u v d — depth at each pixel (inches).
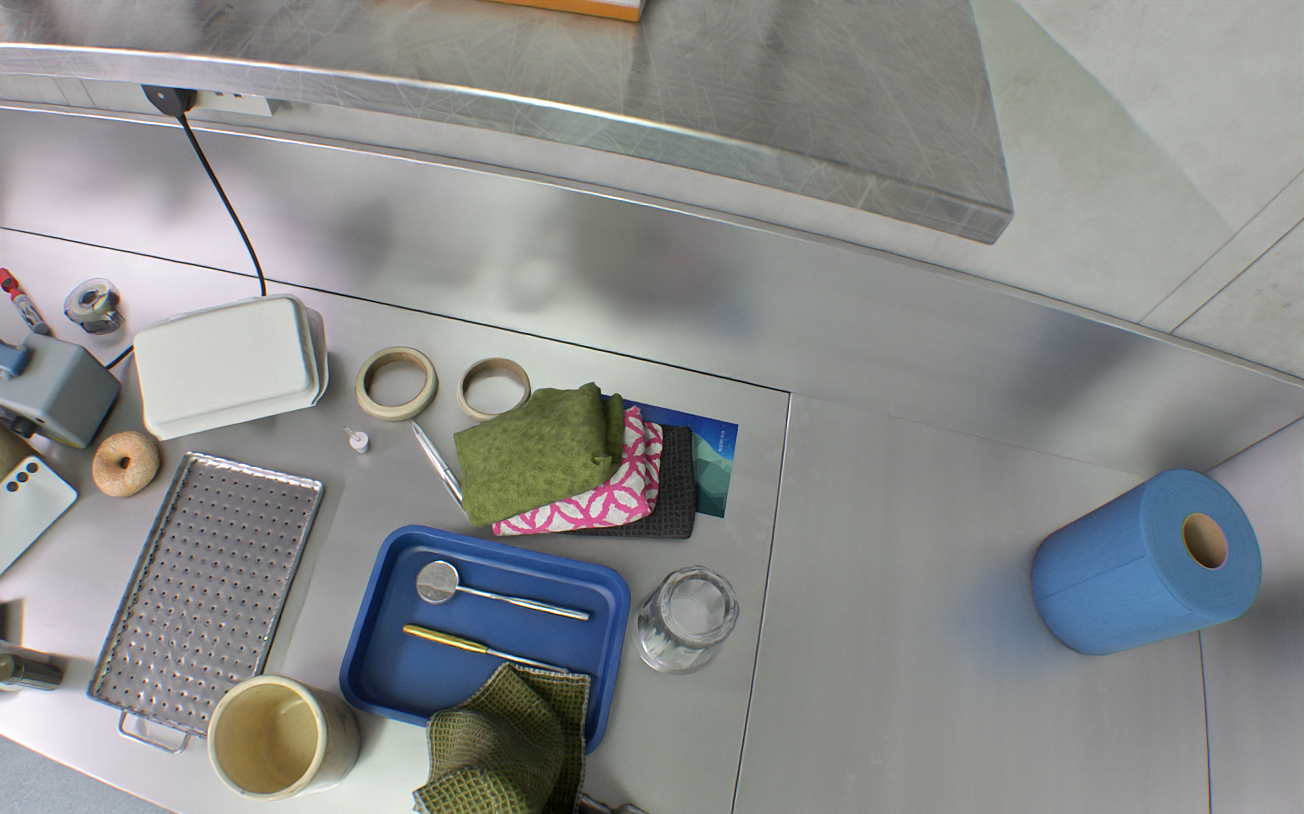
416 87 10.70
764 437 33.10
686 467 30.57
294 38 11.01
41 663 23.74
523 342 34.37
